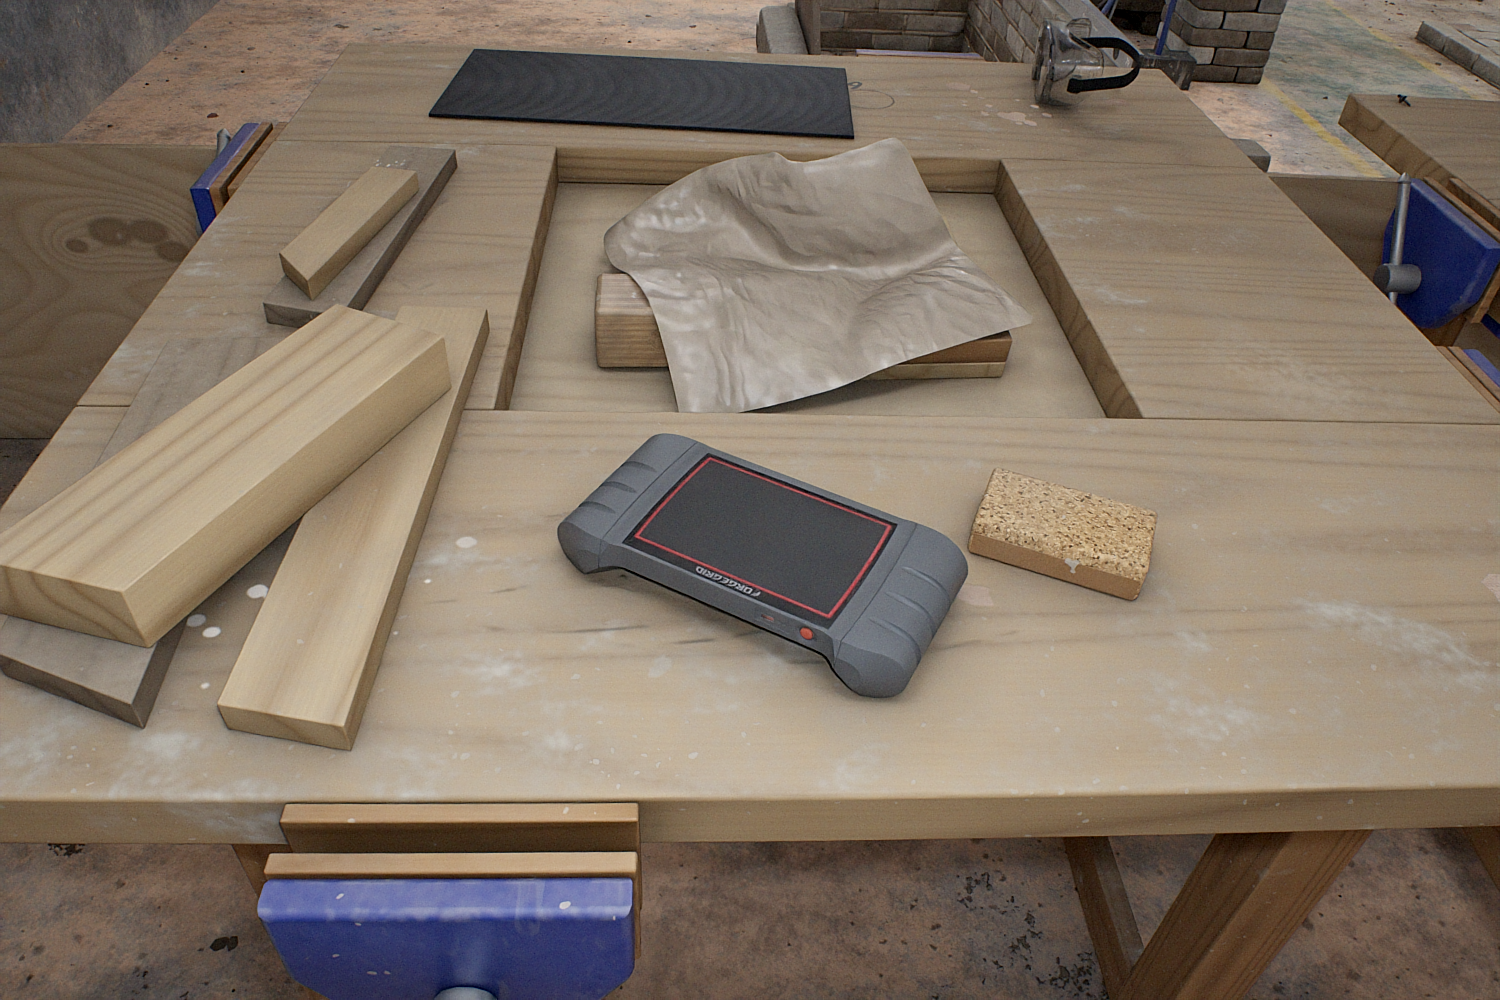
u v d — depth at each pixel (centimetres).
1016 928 139.0
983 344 90.8
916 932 138.1
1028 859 146.9
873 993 131.7
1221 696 61.4
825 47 405.9
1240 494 75.7
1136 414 84.0
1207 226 109.4
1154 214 110.9
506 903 50.2
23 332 191.0
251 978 129.3
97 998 126.3
